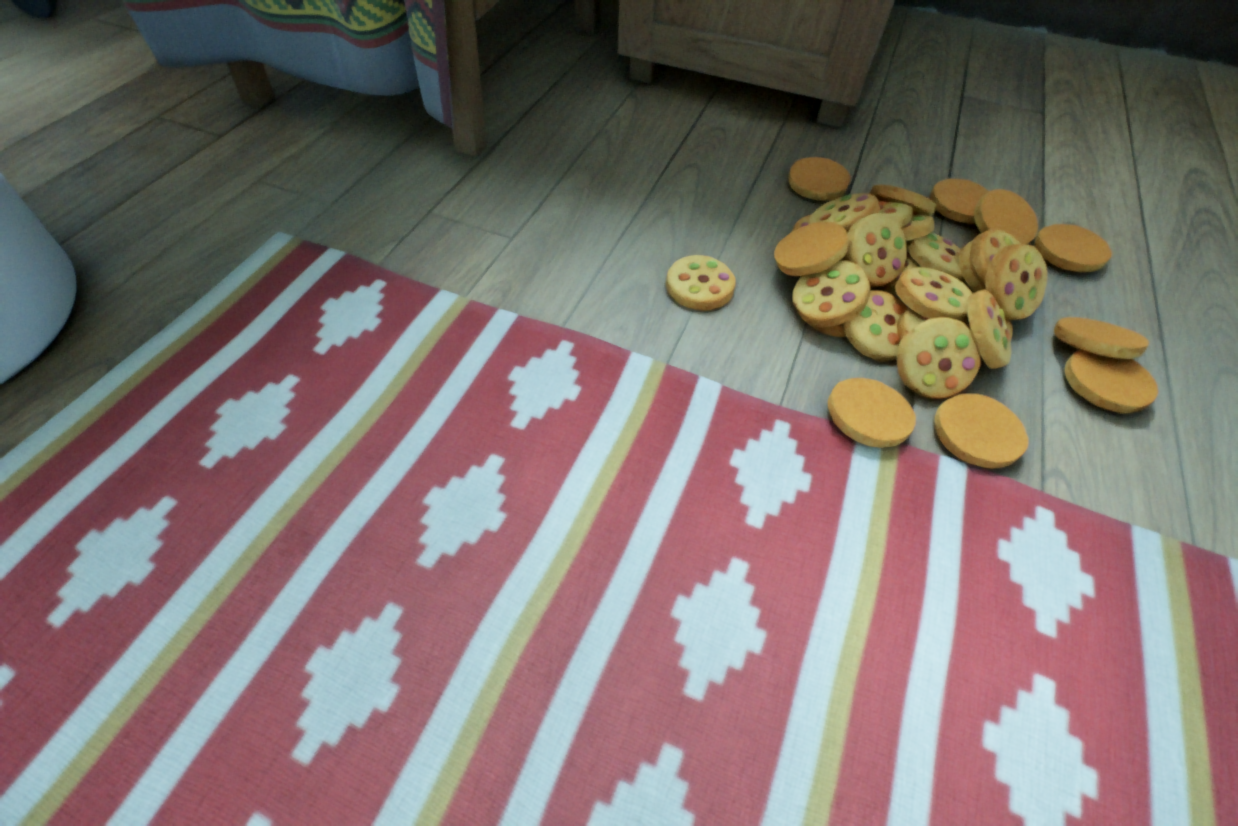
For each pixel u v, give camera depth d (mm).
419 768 425
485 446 581
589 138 909
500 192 826
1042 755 436
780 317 695
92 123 910
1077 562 519
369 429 590
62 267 659
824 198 814
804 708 451
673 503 548
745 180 852
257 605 489
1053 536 533
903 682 463
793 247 702
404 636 477
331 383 623
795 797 418
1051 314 706
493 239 768
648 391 620
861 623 489
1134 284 738
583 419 599
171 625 479
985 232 690
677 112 956
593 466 569
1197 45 1077
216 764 424
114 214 784
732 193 833
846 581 509
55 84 975
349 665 464
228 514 535
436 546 521
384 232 772
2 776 415
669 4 880
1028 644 481
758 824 409
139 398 604
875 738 440
